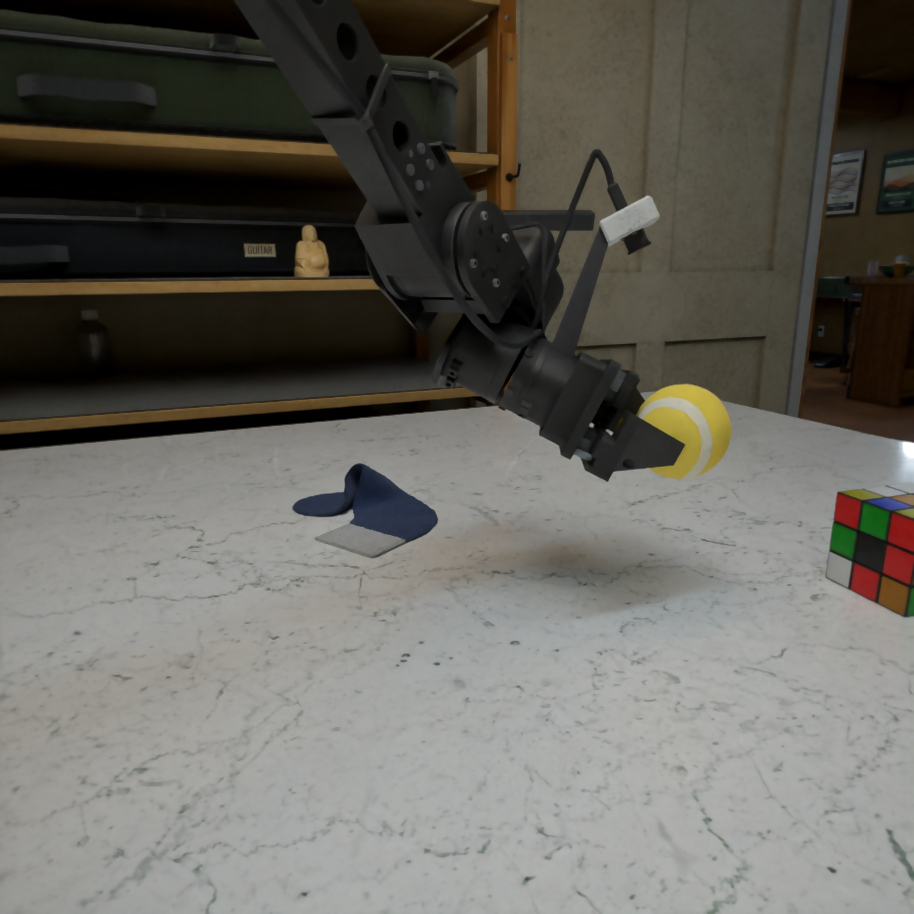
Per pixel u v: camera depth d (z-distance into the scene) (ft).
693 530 2.188
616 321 5.991
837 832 1.023
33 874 0.958
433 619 1.645
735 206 6.243
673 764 1.164
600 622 1.628
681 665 1.451
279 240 4.203
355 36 1.109
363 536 2.120
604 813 1.061
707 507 2.395
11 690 1.376
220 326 5.317
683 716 1.288
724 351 6.580
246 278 3.751
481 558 1.986
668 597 1.748
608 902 0.912
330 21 1.057
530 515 2.326
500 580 1.847
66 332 4.935
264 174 4.481
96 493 2.572
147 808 1.074
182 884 0.942
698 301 6.274
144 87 3.316
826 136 6.531
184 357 5.271
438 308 1.590
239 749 1.205
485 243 1.413
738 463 2.923
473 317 1.275
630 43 5.496
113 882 0.945
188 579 1.861
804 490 2.570
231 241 4.057
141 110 3.389
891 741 1.218
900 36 17.041
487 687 1.379
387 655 1.494
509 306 1.516
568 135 5.476
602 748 1.203
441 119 3.959
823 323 25.103
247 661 1.473
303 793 1.104
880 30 16.597
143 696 1.355
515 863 0.973
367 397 4.145
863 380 17.804
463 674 1.423
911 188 21.688
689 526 2.222
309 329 5.578
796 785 1.116
